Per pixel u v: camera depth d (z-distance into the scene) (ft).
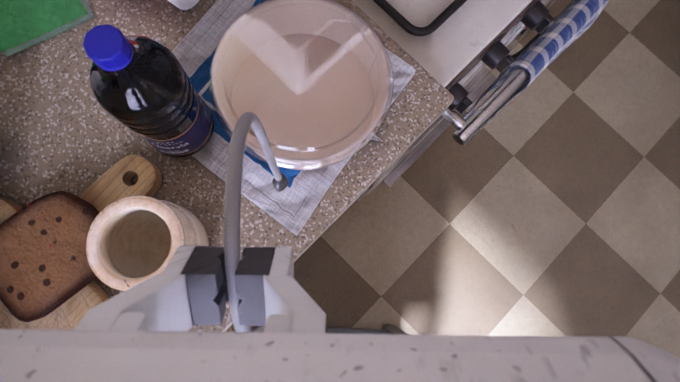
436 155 4.546
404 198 4.456
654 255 4.510
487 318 4.314
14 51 1.377
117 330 0.326
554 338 0.296
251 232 1.359
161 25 1.448
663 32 4.921
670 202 4.610
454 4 1.649
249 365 0.266
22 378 0.255
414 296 4.308
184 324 0.411
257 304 0.413
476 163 4.557
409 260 4.360
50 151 1.363
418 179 4.495
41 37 1.405
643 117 4.745
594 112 4.721
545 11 1.882
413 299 4.303
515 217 4.490
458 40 1.687
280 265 0.412
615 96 4.765
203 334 0.293
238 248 0.425
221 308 0.423
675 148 4.709
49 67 1.405
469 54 1.680
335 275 4.296
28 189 1.342
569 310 4.372
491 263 4.402
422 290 4.321
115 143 1.379
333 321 4.227
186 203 1.362
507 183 4.542
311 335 0.294
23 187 1.342
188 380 0.256
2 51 1.371
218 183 1.377
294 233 1.363
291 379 0.258
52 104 1.387
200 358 0.270
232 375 0.260
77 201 1.246
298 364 0.268
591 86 4.767
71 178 1.354
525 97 4.704
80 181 1.354
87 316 0.339
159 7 1.458
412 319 4.272
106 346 0.278
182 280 0.396
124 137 1.383
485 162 4.564
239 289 0.406
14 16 1.379
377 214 4.414
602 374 0.266
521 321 4.328
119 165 1.310
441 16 1.639
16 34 1.380
